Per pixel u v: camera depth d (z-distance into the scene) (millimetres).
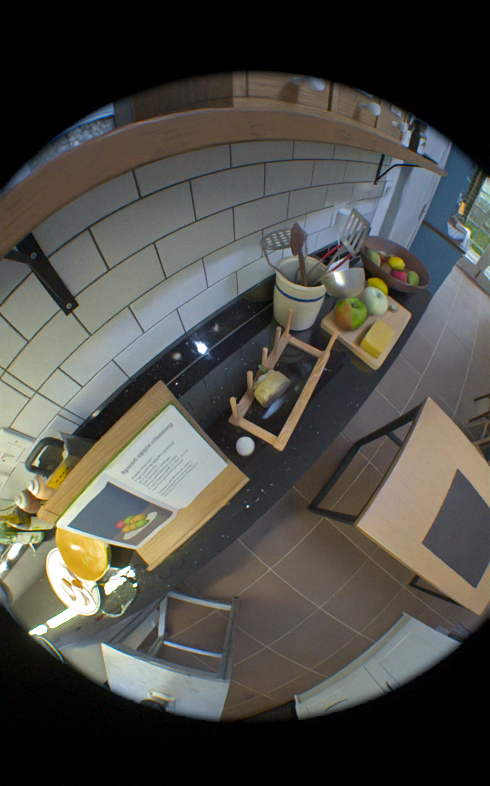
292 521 1234
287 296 504
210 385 552
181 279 370
